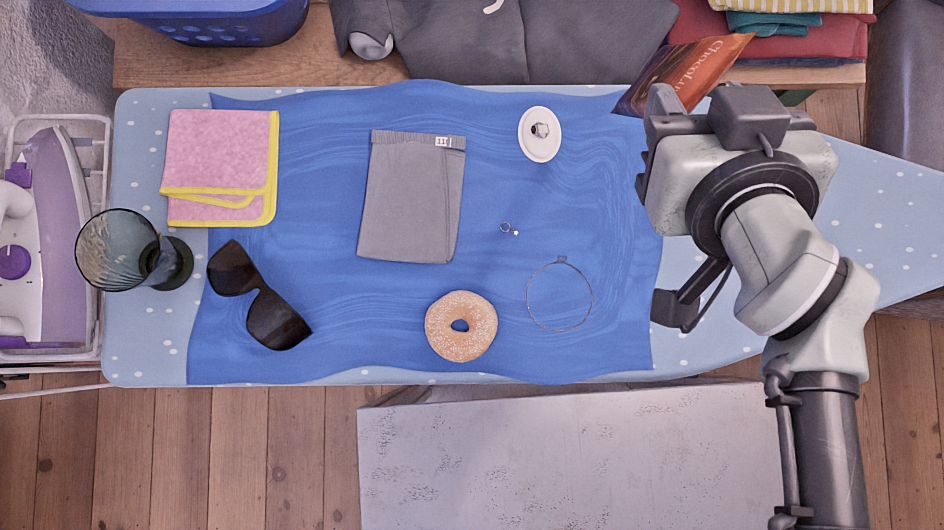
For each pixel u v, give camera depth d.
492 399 0.781
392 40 0.963
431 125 0.830
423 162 0.808
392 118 0.830
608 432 0.772
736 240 0.340
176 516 1.639
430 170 0.807
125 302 0.802
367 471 0.764
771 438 0.773
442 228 0.802
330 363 0.794
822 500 0.270
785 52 0.952
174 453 1.656
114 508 1.640
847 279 0.295
